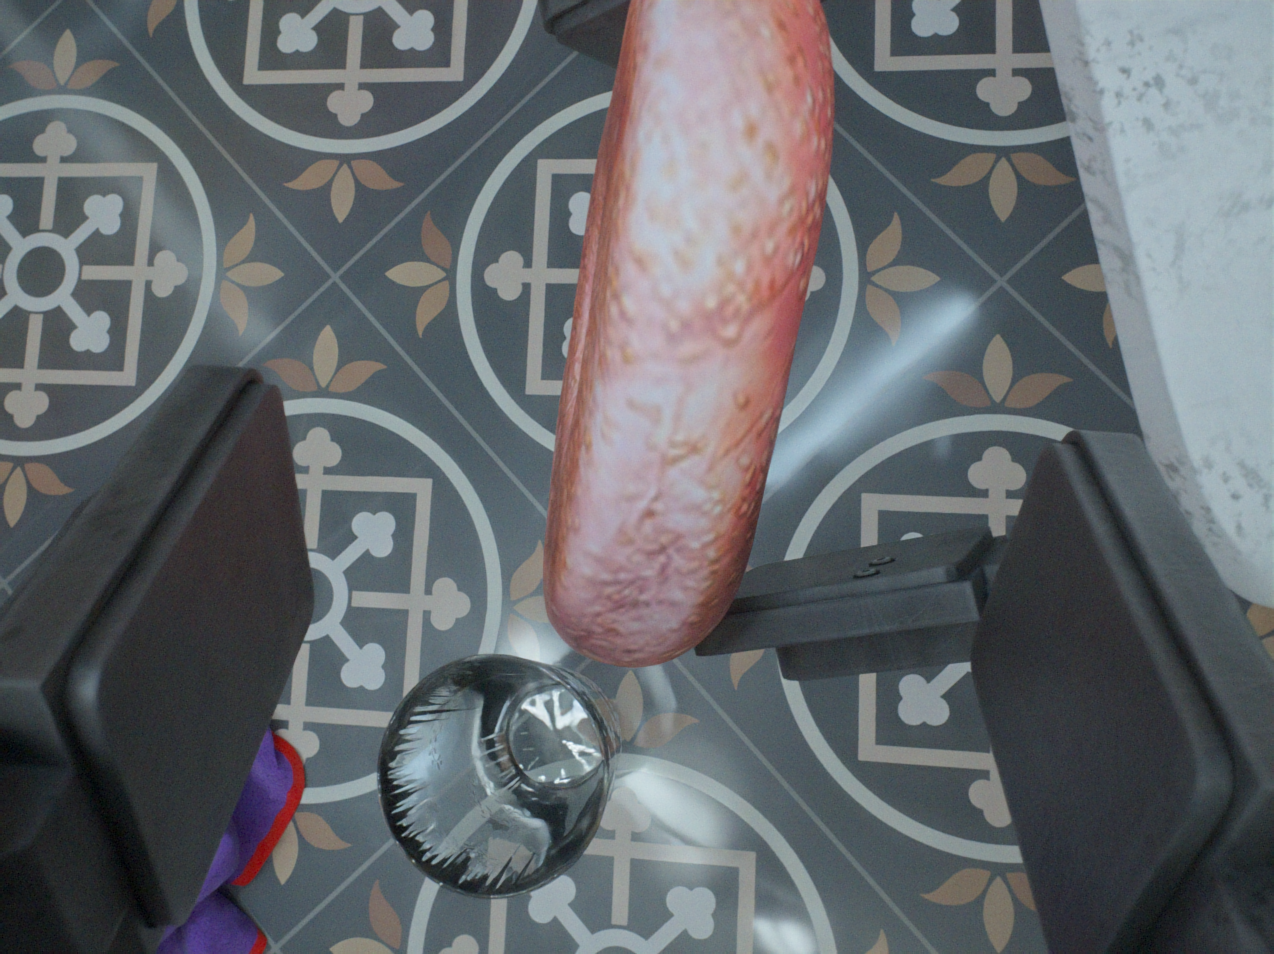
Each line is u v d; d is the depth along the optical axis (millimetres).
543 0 146
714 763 476
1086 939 80
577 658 491
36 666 66
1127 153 105
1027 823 93
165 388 537
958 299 488
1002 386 480
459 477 510
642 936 471
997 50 500
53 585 72
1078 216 485
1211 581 78
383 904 489
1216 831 68
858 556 157
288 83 550
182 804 83
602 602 115
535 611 496
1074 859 83
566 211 520
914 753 465
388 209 533
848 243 498
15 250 560
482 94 534
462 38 540
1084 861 82
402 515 511
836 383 490
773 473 489
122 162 558
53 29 574
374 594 508
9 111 571
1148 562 79
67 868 70
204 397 90
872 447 484
